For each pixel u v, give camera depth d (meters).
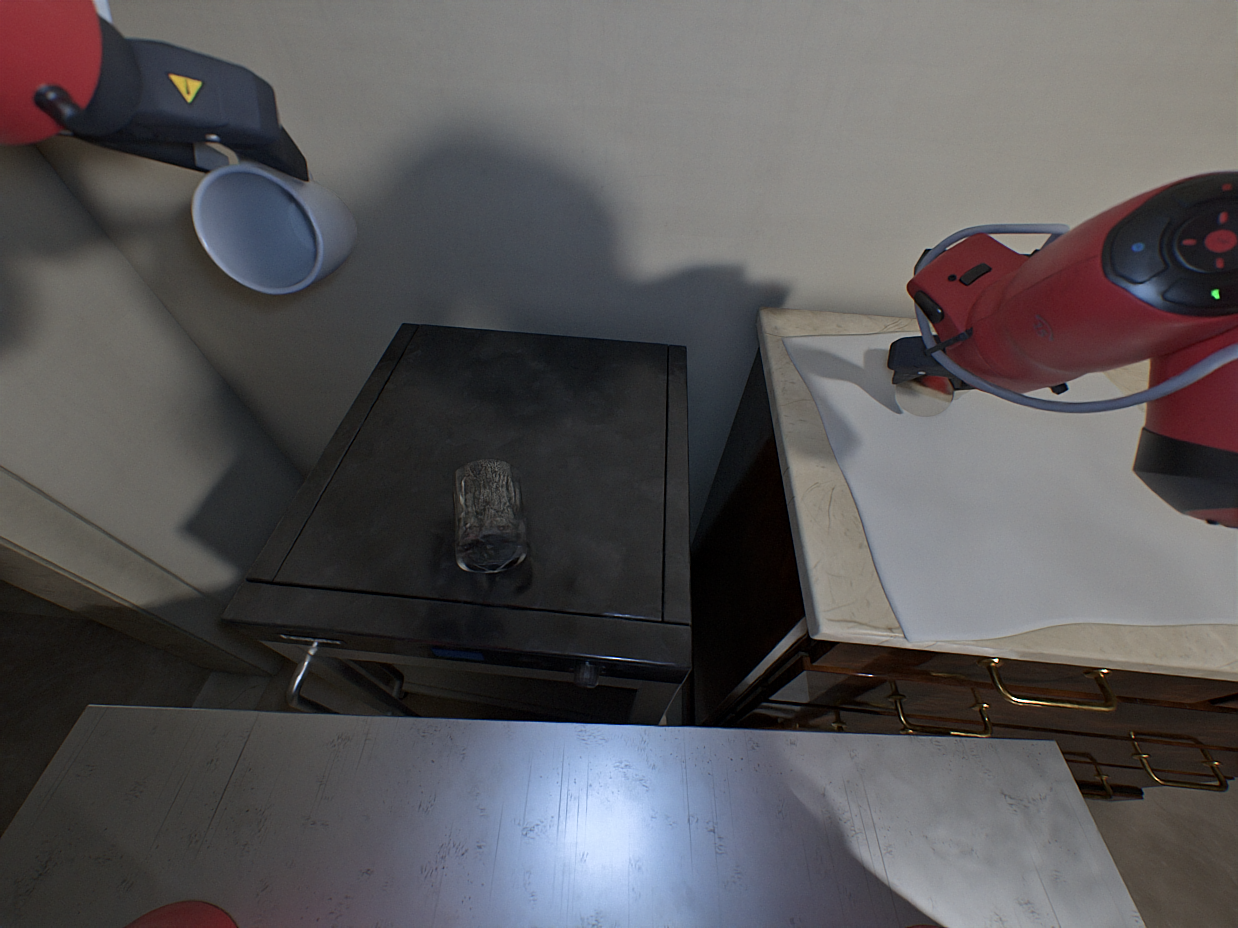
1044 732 0.700
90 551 0.745
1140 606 0.433
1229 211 0.217
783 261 0.677
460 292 0.765
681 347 0.745
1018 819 0.439
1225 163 0.542
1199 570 0.458
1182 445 0.269
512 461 0.591
